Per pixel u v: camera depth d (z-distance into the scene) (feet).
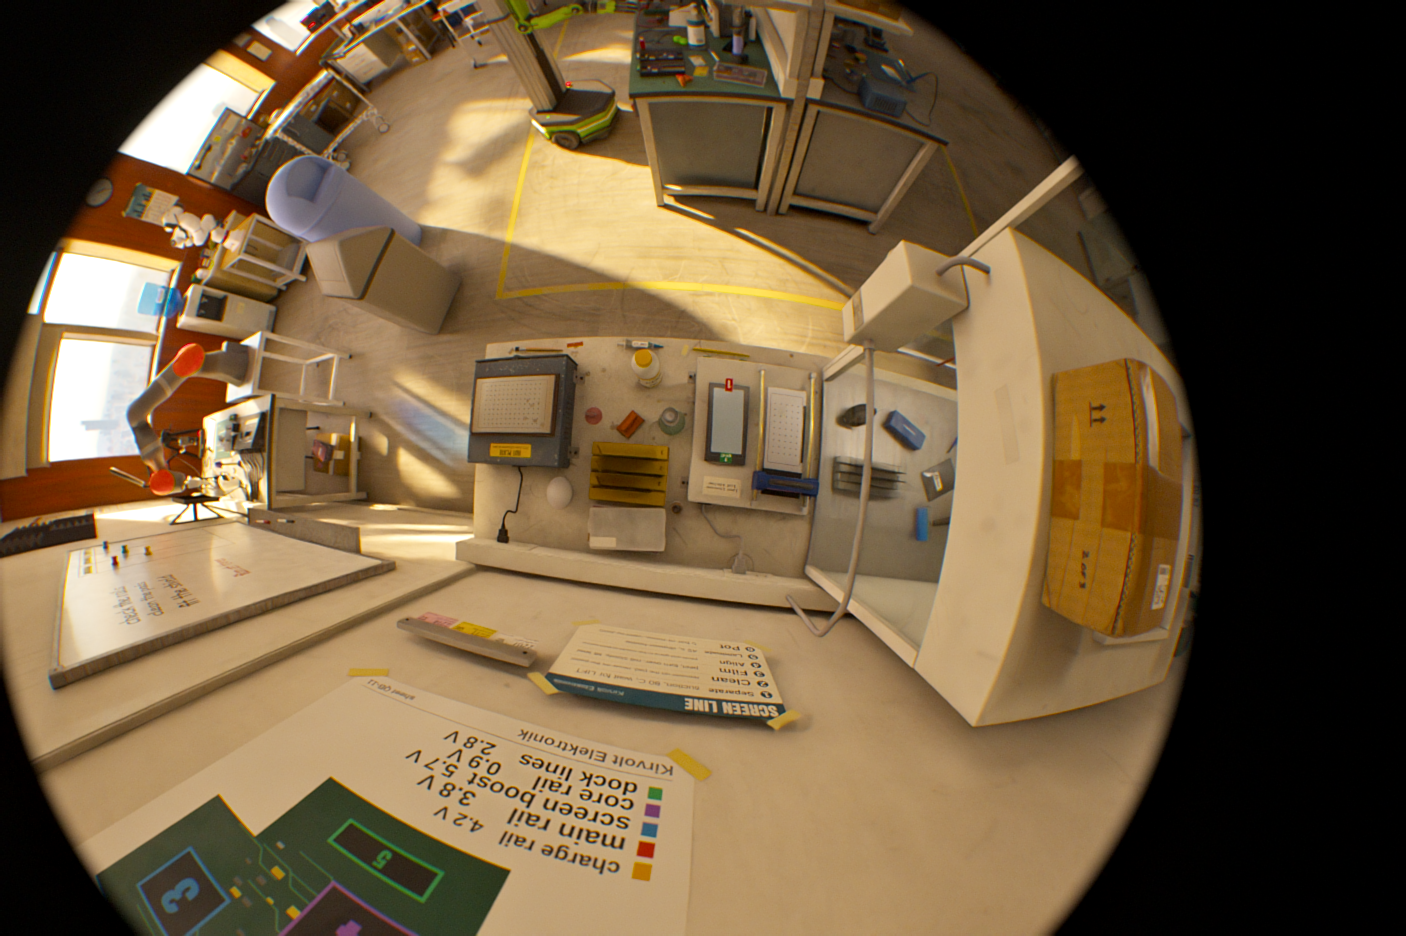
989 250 0.477
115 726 0.379
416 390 6.138
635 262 4.843
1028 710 0.531
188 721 0.643
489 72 4.502
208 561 1.978
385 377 6.300
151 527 2.753
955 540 0.884
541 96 3.425
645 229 4.692
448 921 0.427
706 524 2.757
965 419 0.815
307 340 6.884
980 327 0.645
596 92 3.558
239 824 0.434
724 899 0.520
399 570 2.759
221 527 3.153
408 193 5.610
